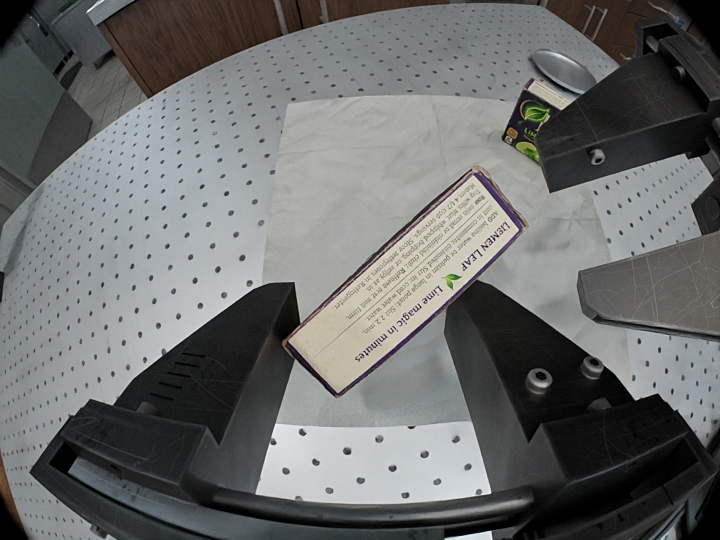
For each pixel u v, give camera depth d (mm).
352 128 283
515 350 69
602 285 66
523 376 60
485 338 75
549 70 304
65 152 1226
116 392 214
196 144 299
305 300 230
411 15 370
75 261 266
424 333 215
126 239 266
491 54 324
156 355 224
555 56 317
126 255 260
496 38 341
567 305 212
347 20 372
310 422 201
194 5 372
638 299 58
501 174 255
